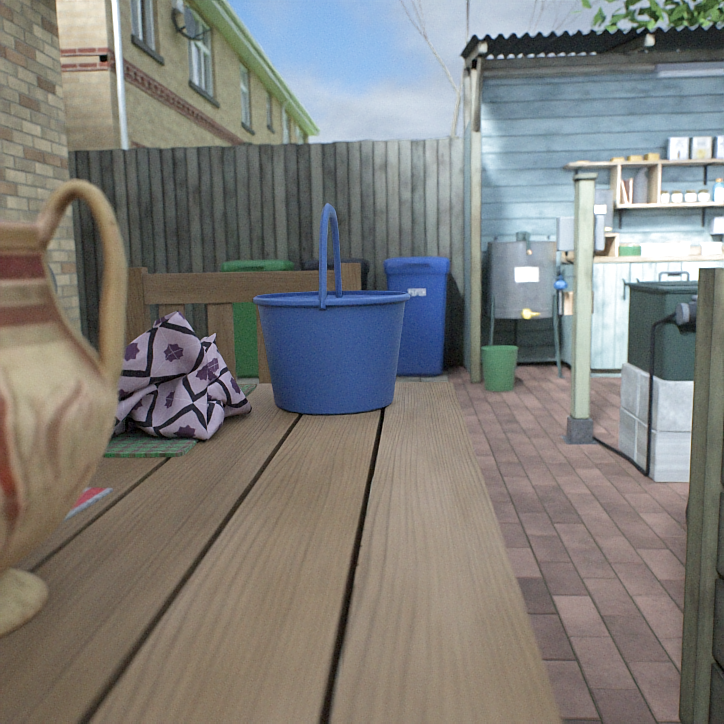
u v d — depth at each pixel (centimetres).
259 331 133.5
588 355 334.6
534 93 543.3
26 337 28.8
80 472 30.8
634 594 188.4
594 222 333.3
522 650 29.1
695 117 537.8
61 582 36.2
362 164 567.4
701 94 535.2
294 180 572.0
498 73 536.4
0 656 29.5
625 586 193.3
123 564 38.2
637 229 552.0
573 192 551.4
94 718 25.3
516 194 554.5
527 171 551.6
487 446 336.7
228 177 575.7
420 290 520.3
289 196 574.6
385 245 574.0
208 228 582.2
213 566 37.7
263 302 72.9
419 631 30.8
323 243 70.4
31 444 27.5
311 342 71.4
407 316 525.0
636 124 541.3
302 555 38.9
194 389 63.4
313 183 572.0
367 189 569.3
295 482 51.7
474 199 486.3
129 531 42.9
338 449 60.3
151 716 25.4
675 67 465.0
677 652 160.6
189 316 593.5
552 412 406.4
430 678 27.3
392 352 75.3
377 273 578.5
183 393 62.8
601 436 350.8
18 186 411.3
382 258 576.0
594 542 222.7
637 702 143.0
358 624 31.5
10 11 405.0
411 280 519.1
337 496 48.4
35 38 431.7
